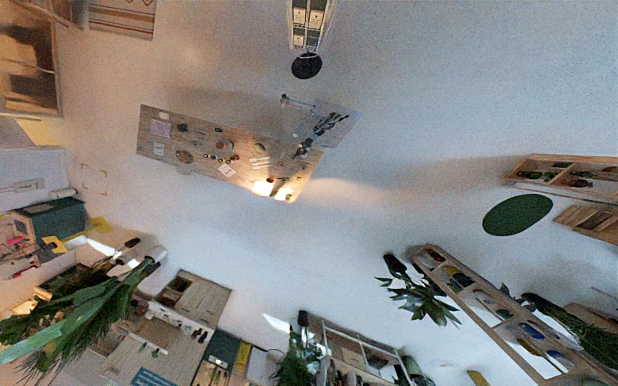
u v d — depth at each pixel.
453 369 2.977
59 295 2.910
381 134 2.067
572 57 1.517
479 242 2.202
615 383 0.983
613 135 1.613
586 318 2.044
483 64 1.664
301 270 3.065
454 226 2.211
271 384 3.789
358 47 1.849
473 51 1.652
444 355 2.925
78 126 3.212
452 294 1.840
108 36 2.488
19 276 3.704
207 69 2.306
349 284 2.913
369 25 1.769
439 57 1.723
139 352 2.617
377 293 2.837
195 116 2.574
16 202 3.199
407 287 2.146
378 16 1.731
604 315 2.117
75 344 2.421
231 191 2.865
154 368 2.552
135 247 4.051
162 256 3.662
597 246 1.921
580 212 1.787
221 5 2.025
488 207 2.050
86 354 3.521
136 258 4.192
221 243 3.323
